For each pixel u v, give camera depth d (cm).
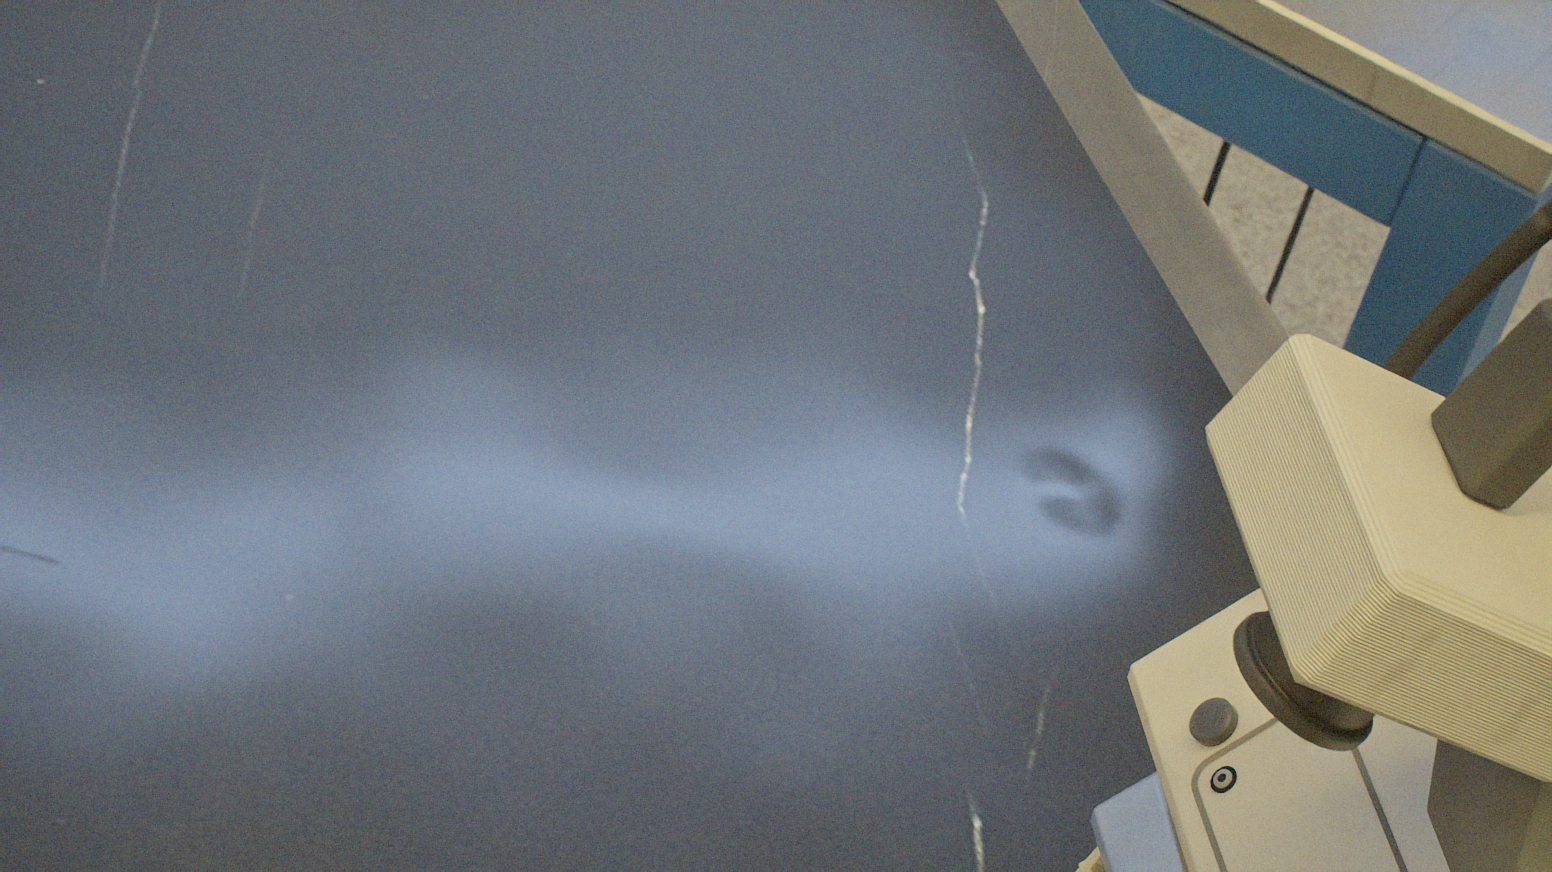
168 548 51.2
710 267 59.7
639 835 48.8
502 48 63.5
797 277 60.0
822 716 51.5
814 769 50.6
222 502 52.2
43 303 55.0
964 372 58.9
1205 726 39.9
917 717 51.9
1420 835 37.4
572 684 50.8
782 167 62.5
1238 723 39.9
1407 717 31.5
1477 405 32.3
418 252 58.2
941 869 49.6
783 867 48.9
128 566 50.7
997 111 65.6
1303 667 31.0
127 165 58.3
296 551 51.8
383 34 63.0
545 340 57.1
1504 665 31.2
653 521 54.1
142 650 49.4
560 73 63.3
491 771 49.1
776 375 57.7
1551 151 94.2
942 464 56.8
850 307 59.7
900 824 50.1
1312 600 31.1
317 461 53.5
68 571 50.4
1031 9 68.9
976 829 50.4
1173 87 100.3
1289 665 31.3
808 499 55.4
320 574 51.5
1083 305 61.3
